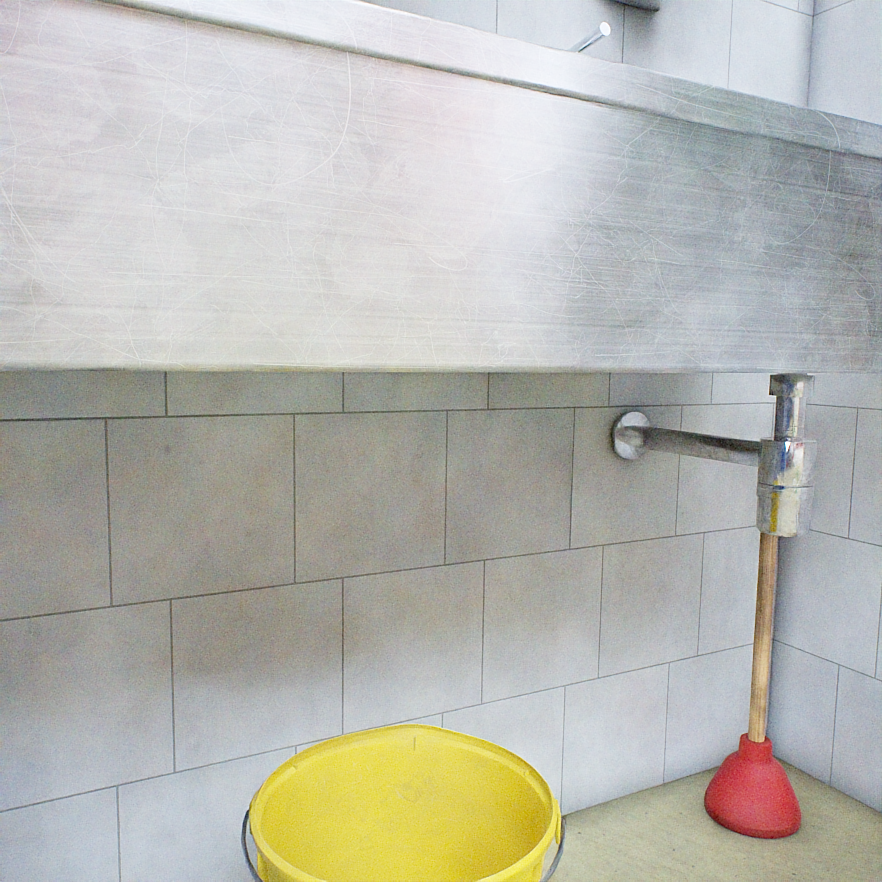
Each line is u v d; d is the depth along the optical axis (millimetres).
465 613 1075
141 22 419
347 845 865
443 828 880
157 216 441
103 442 840
